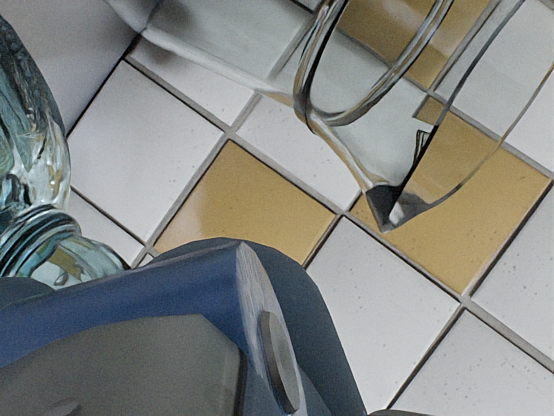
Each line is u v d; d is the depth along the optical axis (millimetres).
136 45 462
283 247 433
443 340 415
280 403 84
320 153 436
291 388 87
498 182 417
